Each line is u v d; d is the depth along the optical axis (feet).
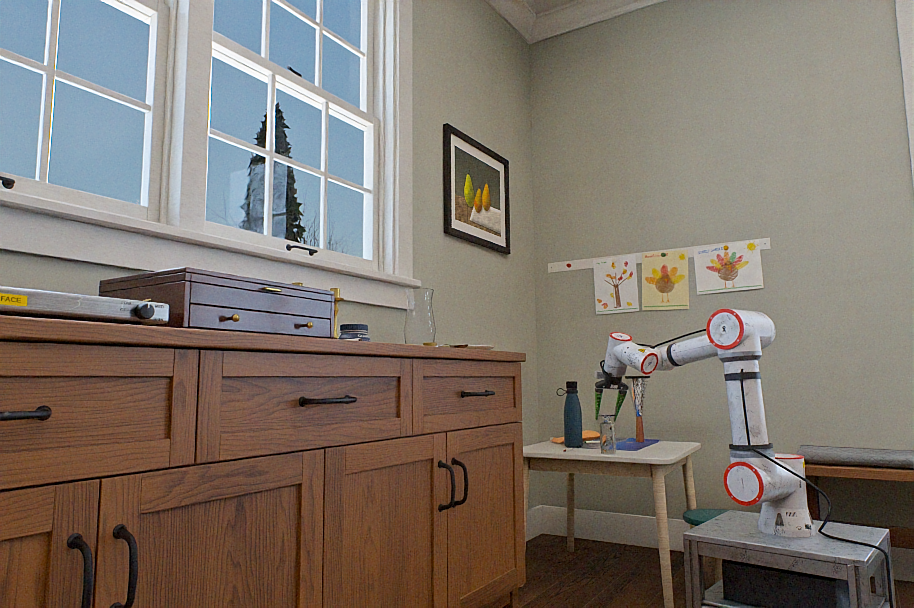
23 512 2.697
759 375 5.776
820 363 8.571
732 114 9.503
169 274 3.884
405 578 4.896
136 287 4.056
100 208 4.852
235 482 3.613
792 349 8.768
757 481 5.500
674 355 6.927
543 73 11.308
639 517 9.606
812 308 8.687
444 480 5.400
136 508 3.113
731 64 9.582
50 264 4.341
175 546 3.301
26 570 2.713
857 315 8.398
